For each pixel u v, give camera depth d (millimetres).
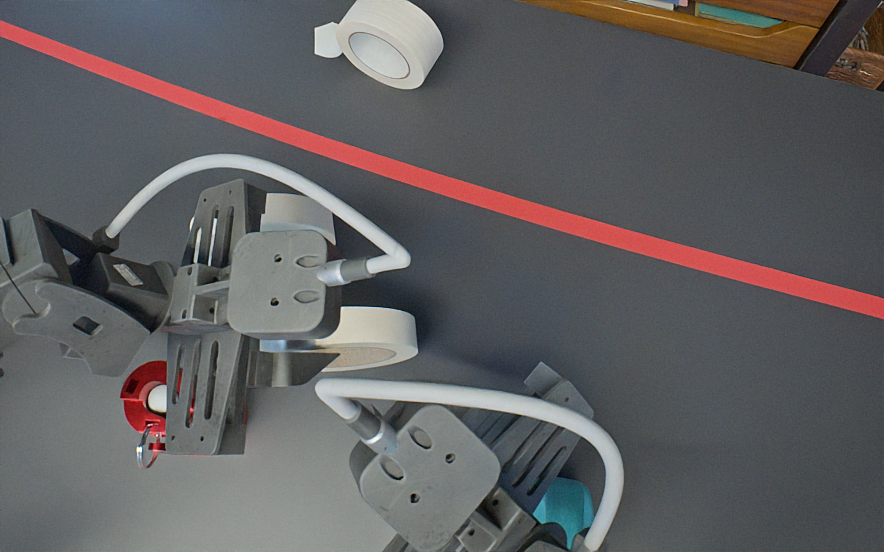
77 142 612
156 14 715
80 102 641
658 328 497
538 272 531
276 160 601
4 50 685
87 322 286
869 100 626
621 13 1000
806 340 484
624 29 691
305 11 714
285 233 296
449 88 649
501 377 478
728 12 1003
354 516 417
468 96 643
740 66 657
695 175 582
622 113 627
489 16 706
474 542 252
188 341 338
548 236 551
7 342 256
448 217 564
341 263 280
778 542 400
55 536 408
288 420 458
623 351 487
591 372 478
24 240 269
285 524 414
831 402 454
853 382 462
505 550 254
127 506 419
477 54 674
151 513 417
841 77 1343
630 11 991
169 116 631
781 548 398
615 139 609
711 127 613
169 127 623
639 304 510
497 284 525
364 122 626
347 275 275
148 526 412
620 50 674
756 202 563
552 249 543
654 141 606
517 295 519
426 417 240
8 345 256
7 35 698
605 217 560
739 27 965
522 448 306
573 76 655
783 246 535
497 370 481
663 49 674
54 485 427
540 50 676
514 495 303
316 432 453
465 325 504
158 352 488
